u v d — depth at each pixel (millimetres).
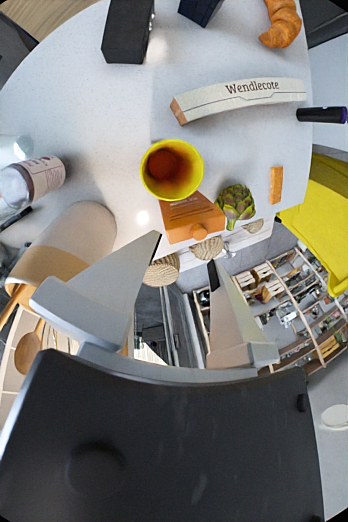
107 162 192
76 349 280
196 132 169
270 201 287
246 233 561
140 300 2540
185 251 600
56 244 131
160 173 227
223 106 101
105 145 166
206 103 100
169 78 82
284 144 162
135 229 324
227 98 89
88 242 175
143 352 4275
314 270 1486
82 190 221
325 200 446
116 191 242
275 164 208
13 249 268
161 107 127
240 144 183
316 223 641
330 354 686
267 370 1170
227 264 2014
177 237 173
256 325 58
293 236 1718
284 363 1072
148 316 3374
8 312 85
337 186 315
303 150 158
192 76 78
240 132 162
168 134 170
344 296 1096
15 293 105
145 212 293
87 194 231
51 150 135
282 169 205
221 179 248
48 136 112
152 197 267
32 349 111
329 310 1189
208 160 214
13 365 95
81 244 161
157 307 2933
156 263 491
